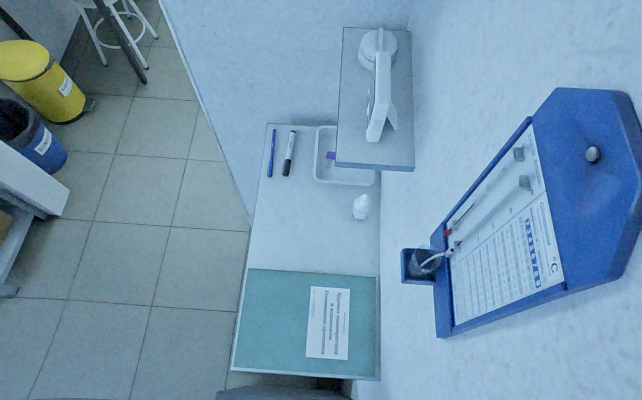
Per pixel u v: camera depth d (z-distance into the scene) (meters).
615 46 0.203
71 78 2.327
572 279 0.207
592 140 0.199
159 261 1.890
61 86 2.021
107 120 2.213
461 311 0.360
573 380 0.214
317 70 0.901
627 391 0.182
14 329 1.750
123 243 1.922
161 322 1.775
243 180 1.459
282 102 1.017
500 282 0.287
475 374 0.338
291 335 0.808
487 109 0.354
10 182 1.652
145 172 2.085
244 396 1.083
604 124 0.192
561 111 0.227
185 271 1.873
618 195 0.179
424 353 0.495
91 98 2.218
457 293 0.373
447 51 0.491
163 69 2.374
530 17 0.288
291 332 0.811
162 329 1.763
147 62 2.393
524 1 0.300
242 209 2.013
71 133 2.171
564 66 0.242
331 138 1.019
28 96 1.974
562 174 0.222
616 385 0.187
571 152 0.215
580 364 0.209
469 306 0.342
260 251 0.892
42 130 1.892
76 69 2.356
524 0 0.300
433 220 0.496
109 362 1.701
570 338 0.218
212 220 1.984
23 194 1.729
